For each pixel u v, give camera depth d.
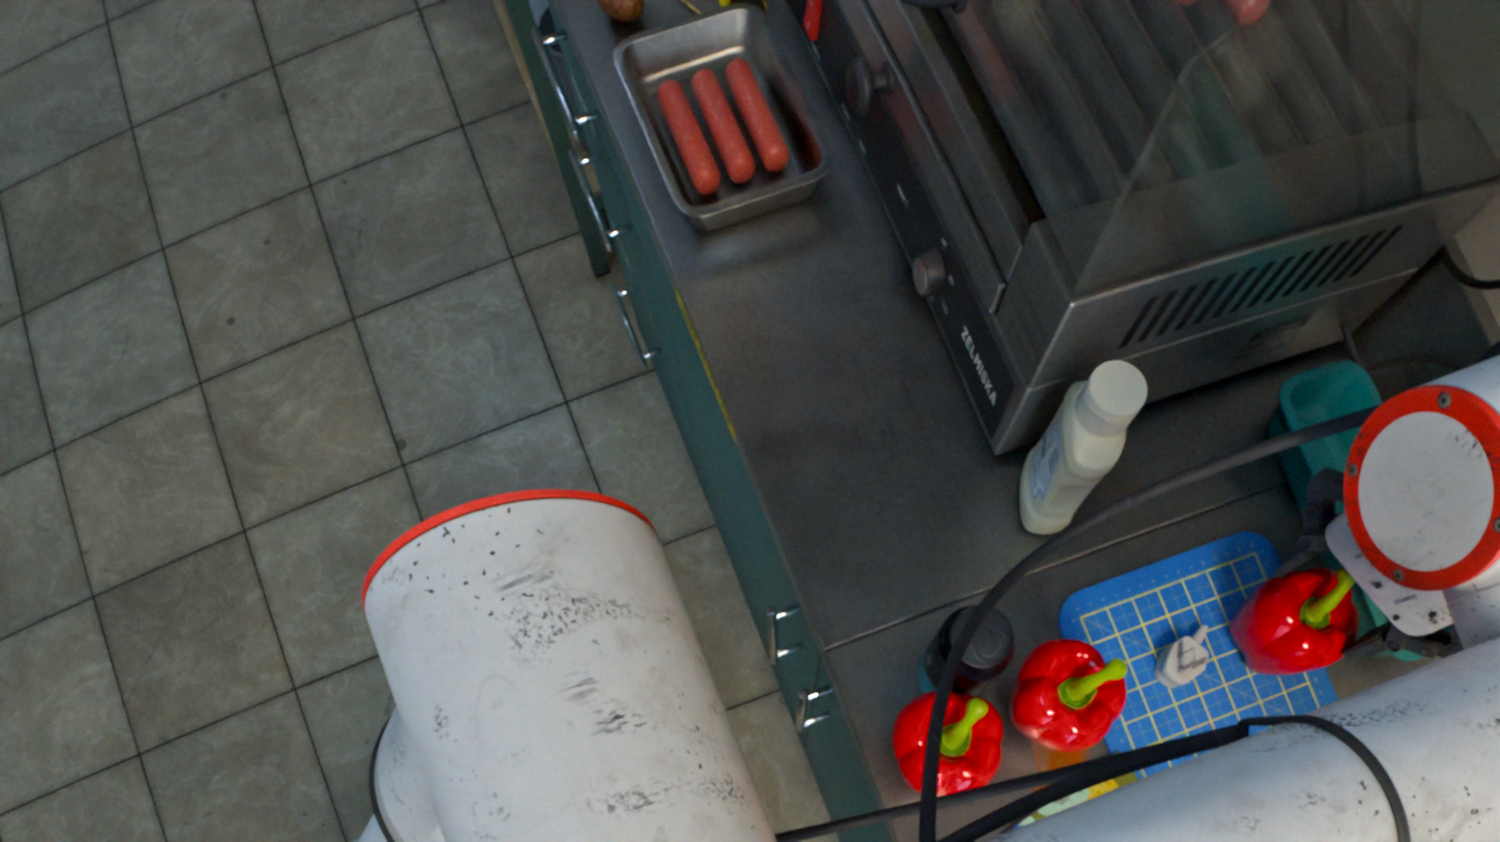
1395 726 0.214
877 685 0.573
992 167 0.427
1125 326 0.443
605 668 0.208
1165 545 0.578
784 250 0.587
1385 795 0.206
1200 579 0.574
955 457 0.581
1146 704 0.570
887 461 0.580
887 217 0.589
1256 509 0.580
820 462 0.580
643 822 0.204
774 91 0.583
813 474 0.580
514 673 0.201
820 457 0.580
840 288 0.586
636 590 0.223
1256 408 0.583
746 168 0.570
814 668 0.797
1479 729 0.207
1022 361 0.474
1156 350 0.487
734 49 0.588
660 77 0.589
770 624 0.698
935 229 0.506
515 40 1.298
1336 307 0.508
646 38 0.559
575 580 0.209
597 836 0.200
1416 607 0.406
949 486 0.580
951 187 0.461
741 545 1.055
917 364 0.584
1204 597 0.573
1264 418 0.583
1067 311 0.409
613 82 0.594
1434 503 0.241
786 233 0.588
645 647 0.218
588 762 0.201
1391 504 0.260
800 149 0.582
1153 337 0.468
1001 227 0.434
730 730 0.247
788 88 0.561
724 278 0.586
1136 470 0.581
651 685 0.215
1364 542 0.280
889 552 0.577
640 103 0.556
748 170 0.572
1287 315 0.497
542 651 0.202
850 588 0.576
